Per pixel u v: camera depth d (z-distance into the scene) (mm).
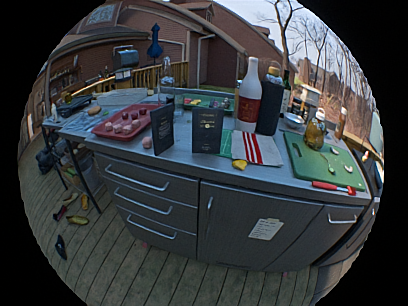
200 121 424
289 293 689
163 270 933
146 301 691
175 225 679
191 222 626
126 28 4325
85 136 569
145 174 543
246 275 911
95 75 4881
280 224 498
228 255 730
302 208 433
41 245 579
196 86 6900
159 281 853
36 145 2231
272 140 549
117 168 579
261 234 555
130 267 905
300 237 517
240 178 425
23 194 937
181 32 4853
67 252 795
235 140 543
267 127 580
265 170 436
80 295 423
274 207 462
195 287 840
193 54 5841
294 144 568
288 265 691
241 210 508
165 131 464
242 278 890
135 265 929
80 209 1241
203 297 772
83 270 729
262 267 753
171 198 573
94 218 1199
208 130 439
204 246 728
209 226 608
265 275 888
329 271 701
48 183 1404
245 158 459
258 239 582
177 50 5370
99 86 2149
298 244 548
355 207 357
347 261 641
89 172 1147
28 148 2126
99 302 508
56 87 3038
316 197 383
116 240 1076
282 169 442
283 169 442
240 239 611
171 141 505
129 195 659
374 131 434
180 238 745
